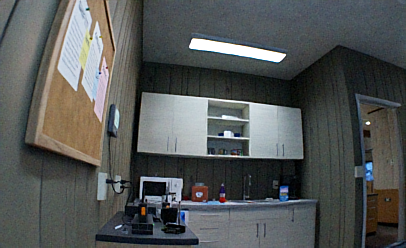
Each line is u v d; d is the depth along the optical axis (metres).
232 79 3.626
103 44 0.808
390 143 4.568
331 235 2.524
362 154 2.401
